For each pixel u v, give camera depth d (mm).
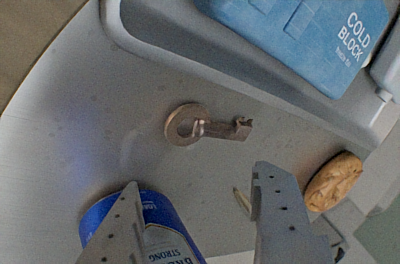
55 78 107
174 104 147
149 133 151
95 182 154
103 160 147
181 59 102
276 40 113
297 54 124
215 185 212
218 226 258
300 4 105
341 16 121
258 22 103
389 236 1294
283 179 103
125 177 163
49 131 121
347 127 224
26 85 102
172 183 186
